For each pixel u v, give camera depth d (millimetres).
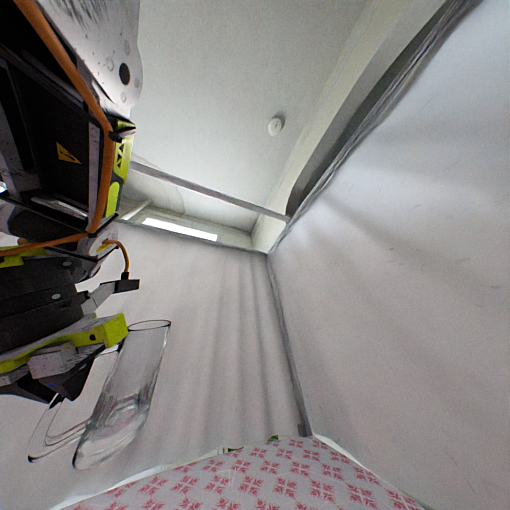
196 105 1052
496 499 188
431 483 229
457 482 214
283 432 389
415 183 301
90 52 74
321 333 424
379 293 324
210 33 845
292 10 806
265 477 257
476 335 209
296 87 999
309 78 972
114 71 88
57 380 148
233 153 1286
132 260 588
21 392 154
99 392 330
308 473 265
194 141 1213
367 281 351
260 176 1450
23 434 273
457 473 213
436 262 258
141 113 1083
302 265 589
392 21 613
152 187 1518
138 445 304
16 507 250
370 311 323
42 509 247
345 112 794
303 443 350
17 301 137
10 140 110
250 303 642
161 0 784
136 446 302
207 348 455
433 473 230
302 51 896
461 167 252
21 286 140
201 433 335
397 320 287
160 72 943
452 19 322
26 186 132
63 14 62
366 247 364
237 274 736
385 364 288
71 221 159
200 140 1209
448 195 257
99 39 75
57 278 160
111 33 78
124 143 122
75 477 269
